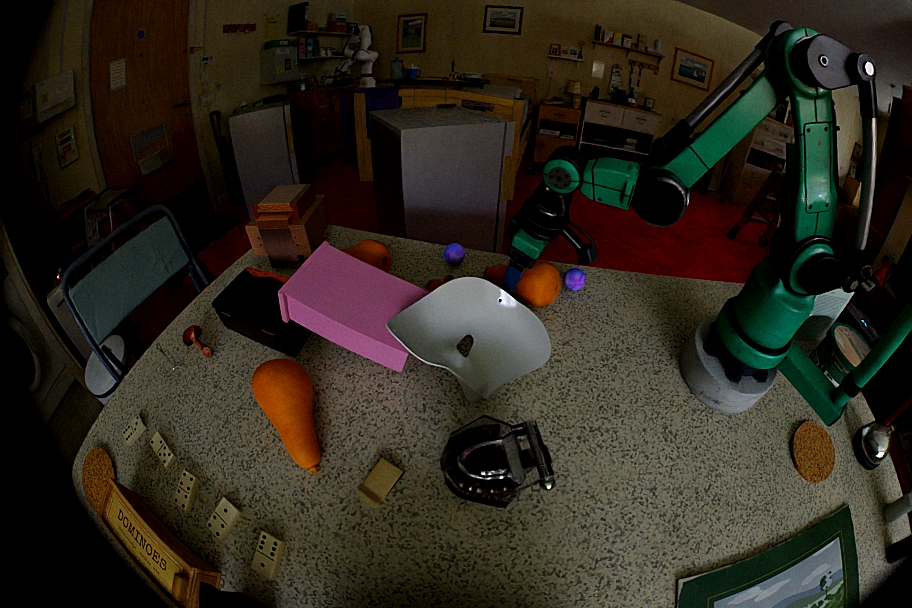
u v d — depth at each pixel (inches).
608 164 10.84
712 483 7.23
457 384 11.80
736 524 5.15
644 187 9.92
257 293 11.54
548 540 6.05
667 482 7.73
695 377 11.54
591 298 17.78
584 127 139.48
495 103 59.19
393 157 37.97
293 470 6.46
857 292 38.22
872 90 3.77
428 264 19.12
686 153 9.86
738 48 106.81
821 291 7.33
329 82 113.98
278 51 75.35
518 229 14.30
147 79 31.46
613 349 14.27
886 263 30.11
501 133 42.95
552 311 16.55
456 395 11.30
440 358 11.26
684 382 12.23
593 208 99.93
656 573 4.28
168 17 29.58
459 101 59.96
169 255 16.43
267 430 7.44
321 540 4.46
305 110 98.39
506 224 84.12
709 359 11.43
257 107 60.95
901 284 23.67
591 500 7.43
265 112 55.86
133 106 29.39
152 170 40.22
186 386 6.98
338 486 6.61
